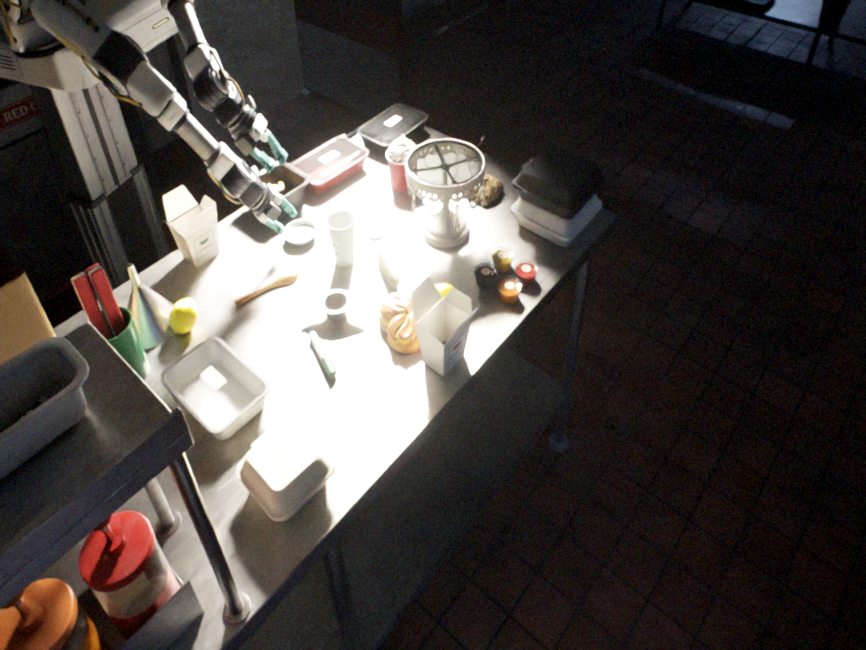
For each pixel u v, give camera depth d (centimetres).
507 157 370.5
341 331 148.4
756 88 424.2
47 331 123.3
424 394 135.0
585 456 230.2
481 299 154.7
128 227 193.3
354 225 159.4
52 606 86.2
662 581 198.1
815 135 380.6
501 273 161.1
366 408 132.9
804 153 367.0
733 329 271.7
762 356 260.8
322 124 403.2
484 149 377.2
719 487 220.1
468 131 392.3
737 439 233.4
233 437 128.6
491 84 435.9
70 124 167.7
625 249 310.3
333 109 416.7
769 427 236.7
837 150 368.5
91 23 127.4
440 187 153.8
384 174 193.9
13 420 78.2
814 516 211.7
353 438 127.8
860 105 404.9
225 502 118.5
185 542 113.2
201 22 530.7
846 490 218.0
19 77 144.9
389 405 133.3
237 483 121.3
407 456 127.5
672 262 302.8
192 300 147.7
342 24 381.5
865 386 248.8
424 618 192.3
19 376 77.5
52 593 87.5
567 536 209.3
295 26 518.0
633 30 495.7
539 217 167.1
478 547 207.5
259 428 130.0
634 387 251.4
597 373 256.8
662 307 281.9
